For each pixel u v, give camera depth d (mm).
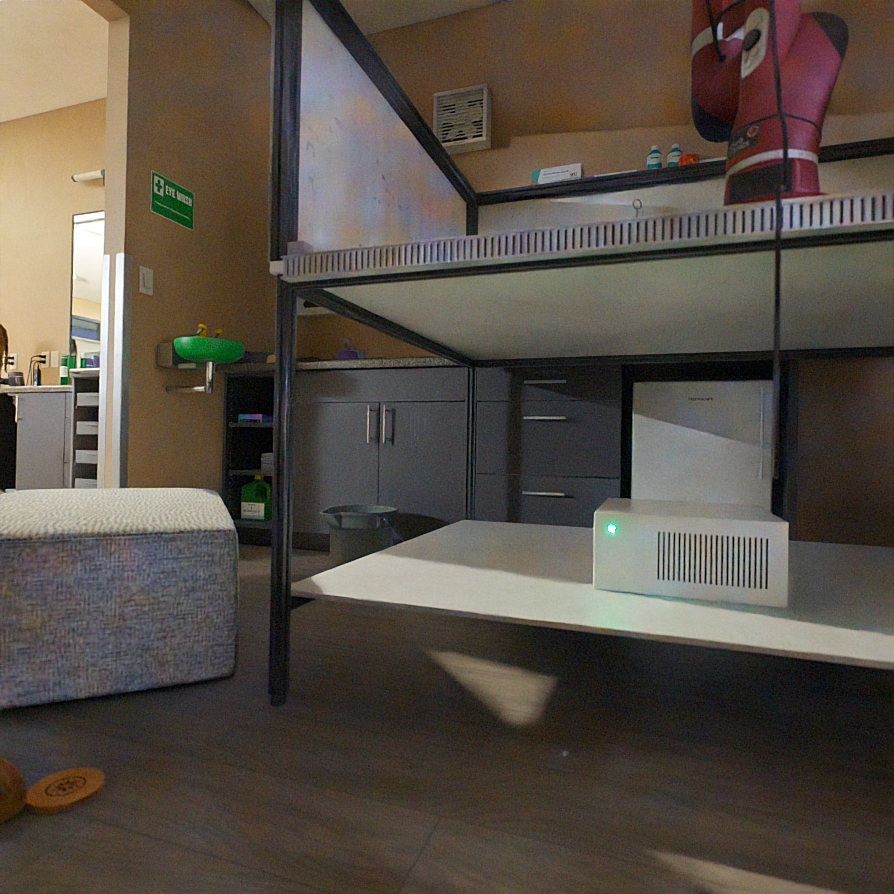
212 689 1244
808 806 873
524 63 3053
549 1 3015
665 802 876
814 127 918
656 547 1206
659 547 1204
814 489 2589
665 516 1202
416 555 1590
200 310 2825
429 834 795
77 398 2753
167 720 1103
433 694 1239
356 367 2659
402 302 1410
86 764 950
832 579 1385
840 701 1240
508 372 2452
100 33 3393
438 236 2102
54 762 954
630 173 2158
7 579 1090
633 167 2865
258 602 1917
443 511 2539
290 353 1193
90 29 3361
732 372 2584
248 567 2441
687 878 722
